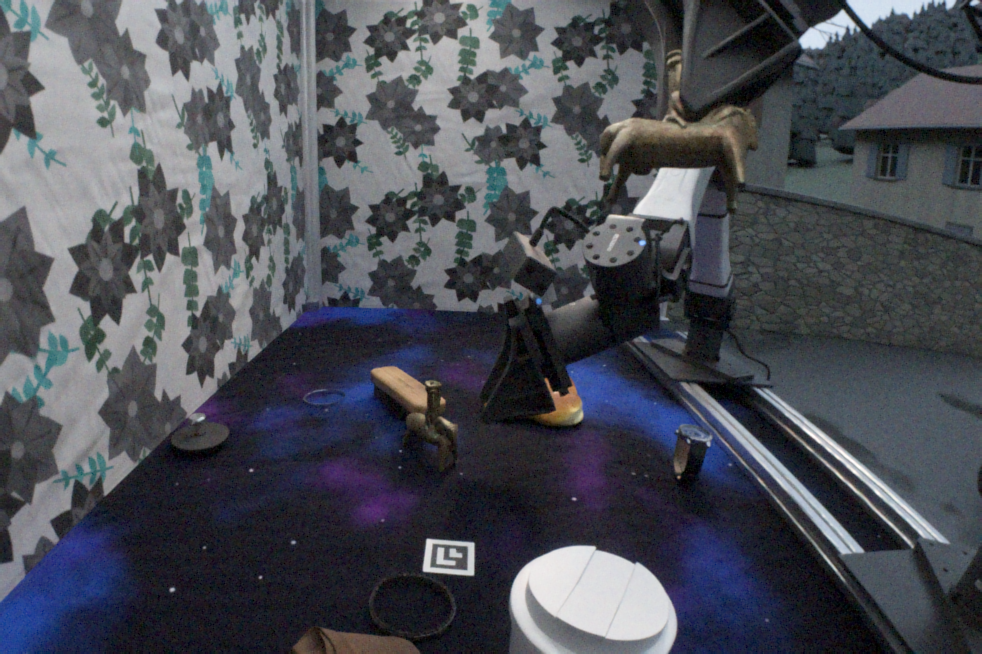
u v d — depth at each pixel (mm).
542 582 236
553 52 944
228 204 750
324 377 811
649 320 428
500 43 956
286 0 876
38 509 394
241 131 763
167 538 435
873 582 282
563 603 219
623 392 743
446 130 1059
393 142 1089
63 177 392
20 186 344
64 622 332
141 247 534
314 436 623
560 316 460
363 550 426
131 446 543
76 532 436
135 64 463
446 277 1201
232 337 812
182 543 430
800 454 541
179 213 608
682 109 204
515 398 493
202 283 692
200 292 689
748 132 188
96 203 445
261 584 386
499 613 353
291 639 334
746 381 689
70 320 429
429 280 1211
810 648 279
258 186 863
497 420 509
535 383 479
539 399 487
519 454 574
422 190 1125
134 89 471
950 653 203
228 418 672
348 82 1045
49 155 370
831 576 336
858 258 4153
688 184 449
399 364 865
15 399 366
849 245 4123
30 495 385
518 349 466
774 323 4639
